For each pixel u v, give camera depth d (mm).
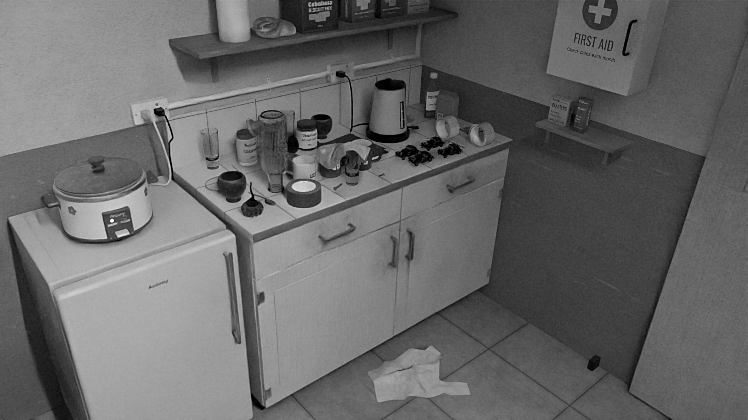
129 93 1929
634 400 2316
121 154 1991
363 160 2038
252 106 2235
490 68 2447
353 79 2504
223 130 2194
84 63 1805
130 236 1725
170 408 1859
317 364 2208
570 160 2284
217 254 1743
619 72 1898
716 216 1876
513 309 2759
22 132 1768
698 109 1869
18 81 1709
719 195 1850
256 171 2124
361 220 2059
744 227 1821
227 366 1949
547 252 2504
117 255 1638
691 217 1939
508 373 2424
